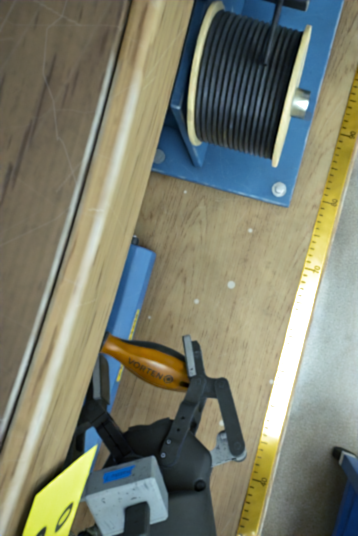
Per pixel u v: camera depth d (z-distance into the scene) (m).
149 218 0.658
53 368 0.089
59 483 0.103
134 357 0.376
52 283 0.090
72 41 0.092
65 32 0.092
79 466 0.114
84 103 0.091
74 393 0.101
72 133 0.091
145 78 0.094
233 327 0.647
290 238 0.655
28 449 0.088
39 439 0.089
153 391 0.642
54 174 0.091
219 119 0.456
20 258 0.090
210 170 0.649
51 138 0.091
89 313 0.096
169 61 0.106
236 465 0.635
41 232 0.090
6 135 0.091
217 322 0.648
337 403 1.425
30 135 0.091
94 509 0.246
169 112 0.605
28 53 0.092
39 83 0.092
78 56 0.092
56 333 0.089
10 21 0.092
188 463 0.330
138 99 0.093
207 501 0.317
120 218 0.099
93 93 0.092
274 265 0.652
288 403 0.639
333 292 1.448
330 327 1.441
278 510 1.407
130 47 0.092
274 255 0.653
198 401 0.352
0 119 0.091
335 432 1.420
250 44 0.435
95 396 0.359
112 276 0.104
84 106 0.091
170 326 0.648
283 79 0.432
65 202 0.090
